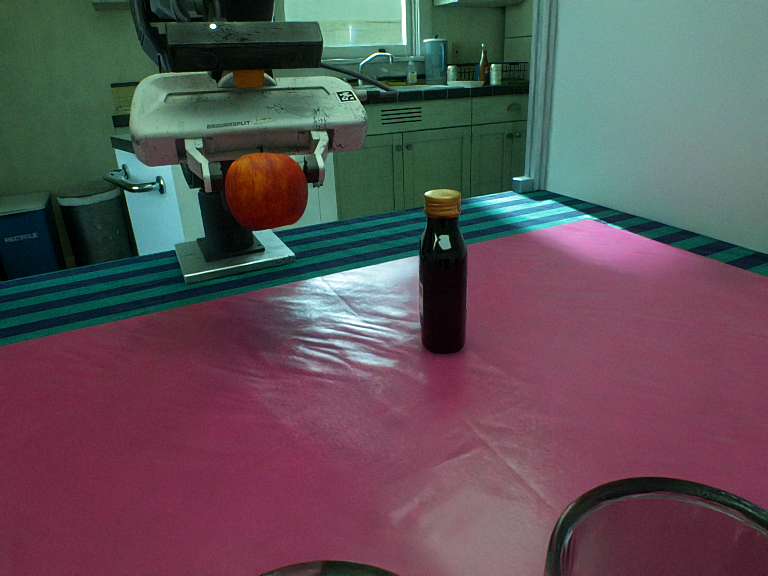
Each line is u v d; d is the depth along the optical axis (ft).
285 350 1.560
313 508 0.994
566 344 1.523
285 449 1.154
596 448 1.111
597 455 1.091
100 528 0.957
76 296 2.015
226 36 1.302
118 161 6.316
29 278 2.225
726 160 2.207
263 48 1.335
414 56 10.616
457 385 1.356
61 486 1.061
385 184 9.267
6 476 1.089
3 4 7.547
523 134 10.197
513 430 1.181
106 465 1.119
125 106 8.767
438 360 1.474
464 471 1.069
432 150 9.439
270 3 1.476
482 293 1.880
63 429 1.239
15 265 7.811
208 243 2.261
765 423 1.149
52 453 1.158
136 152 1.348
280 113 1.431
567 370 1.397
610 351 1.475
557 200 3.055
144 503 1.015
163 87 1.405
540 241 2.380
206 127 1.349
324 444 1.165
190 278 2.076
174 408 1.309
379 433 1.193
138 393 1.375
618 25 2.545
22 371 1.497
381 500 1.006
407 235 2.548
